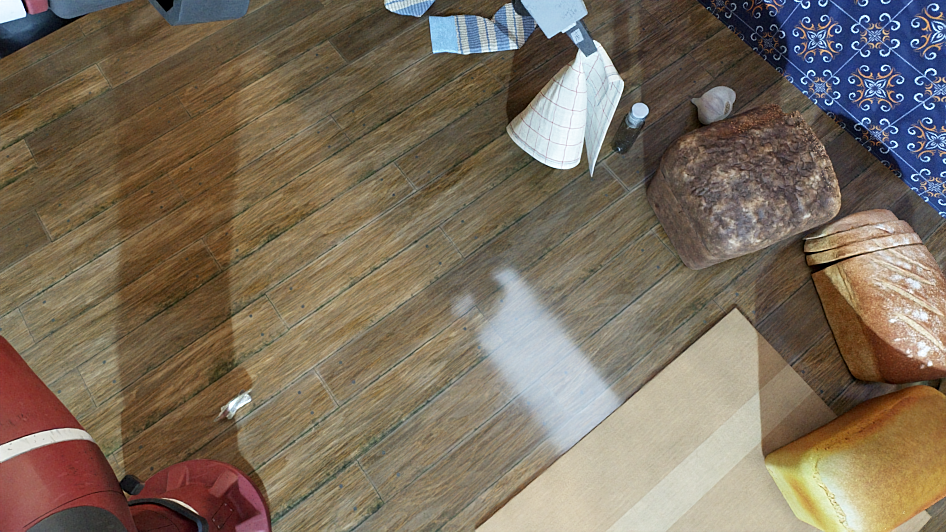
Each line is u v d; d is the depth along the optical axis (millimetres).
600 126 662
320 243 751
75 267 738
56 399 391
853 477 527
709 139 627
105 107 826
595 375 690
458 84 842
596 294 727
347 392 682
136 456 655
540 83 843
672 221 715
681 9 895
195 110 825
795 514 618
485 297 725
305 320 714
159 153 799
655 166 794
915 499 519
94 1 122
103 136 809
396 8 882
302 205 771
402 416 672
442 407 676
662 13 892
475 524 631
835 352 701
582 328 711
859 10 694
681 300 724
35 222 760
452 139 808
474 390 683
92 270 736
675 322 714
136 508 515
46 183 782
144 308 718
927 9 629
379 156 798
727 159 608
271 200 773
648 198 763
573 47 867
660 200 725
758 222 594
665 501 636
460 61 857
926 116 703
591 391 683
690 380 684
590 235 756
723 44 871
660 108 828
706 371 688
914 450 532
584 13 452
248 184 782
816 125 819
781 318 716
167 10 152
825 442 559
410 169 791
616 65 856
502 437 664
